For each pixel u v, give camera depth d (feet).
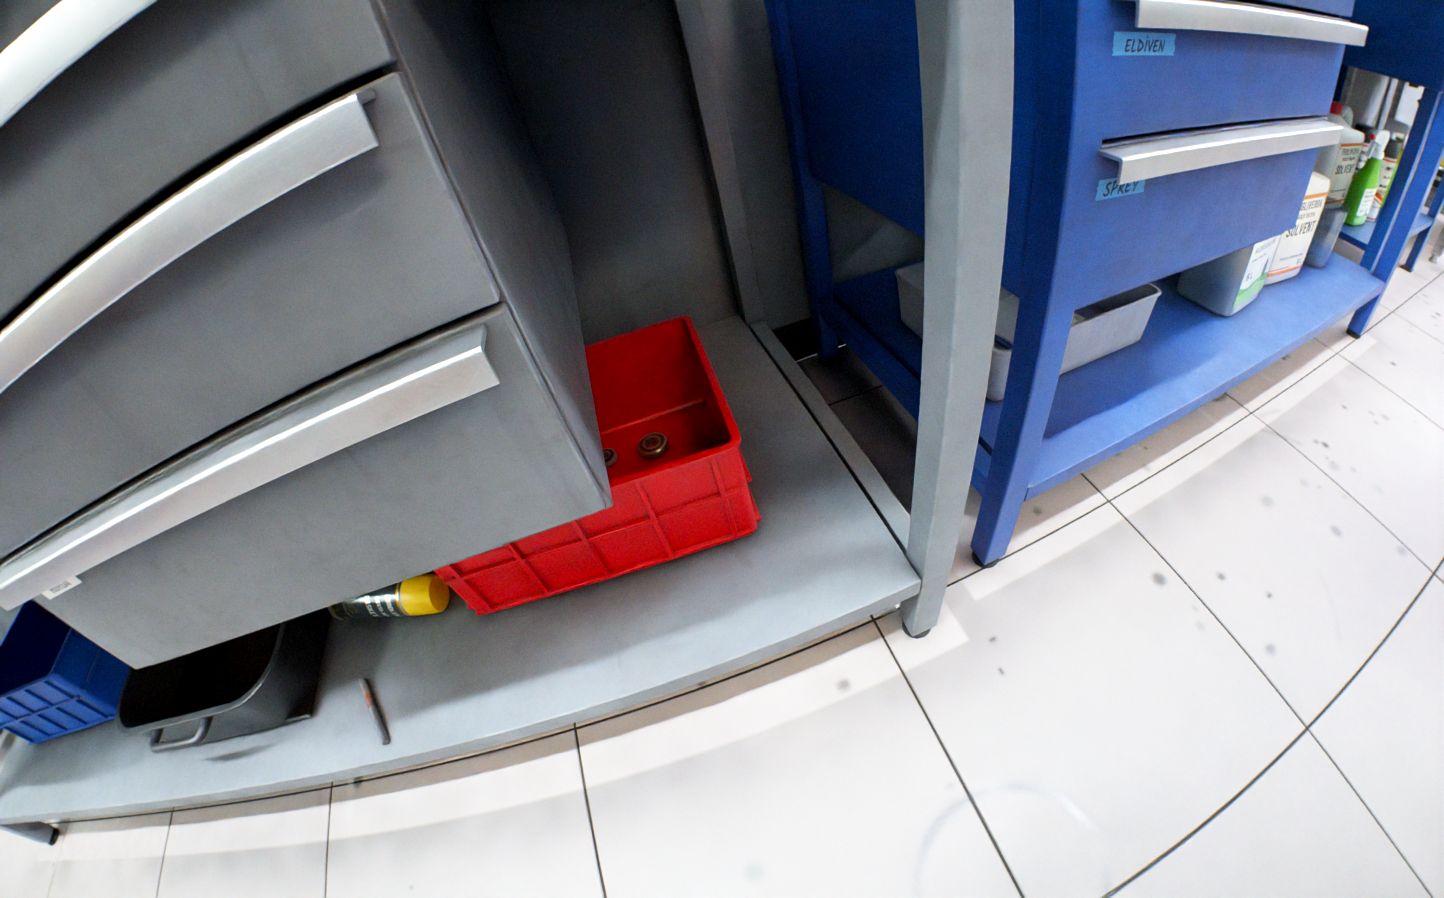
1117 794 1.527
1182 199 1.293
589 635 1.965
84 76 0.375
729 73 2.529
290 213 0.612
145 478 0.752
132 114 0.436
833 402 3.486
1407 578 1.560
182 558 0.881
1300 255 2.487
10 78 0.286
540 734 2.229
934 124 0.899
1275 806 1.246
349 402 0.744
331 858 1.827
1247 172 1.297
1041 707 1.864
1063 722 1.793
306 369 0.760
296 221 0.622
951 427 1.343
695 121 2.651
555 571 2.024
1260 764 1.379
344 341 0.757
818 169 2.724
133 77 0.410
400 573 1.102
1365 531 1.819
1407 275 3.100
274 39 0.469
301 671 1.875
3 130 0.347
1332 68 1.088
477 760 2.164
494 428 0.950
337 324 0.736
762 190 3.010
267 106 0.516
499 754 2.176
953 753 1.835
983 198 0.937
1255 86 1.080
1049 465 2.077
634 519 1.937
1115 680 1.841
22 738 1.813
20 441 0.589
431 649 2.029
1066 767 1.665
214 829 1.918
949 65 0.781
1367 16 1.854
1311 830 1.122
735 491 1.946
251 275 0.639
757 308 3.310
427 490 0.988
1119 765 1.600
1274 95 1.116
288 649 1.833
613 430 2.811
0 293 0.455
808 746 1.994
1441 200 2.594
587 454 1.120
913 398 2.579
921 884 1.512
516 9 2.044
